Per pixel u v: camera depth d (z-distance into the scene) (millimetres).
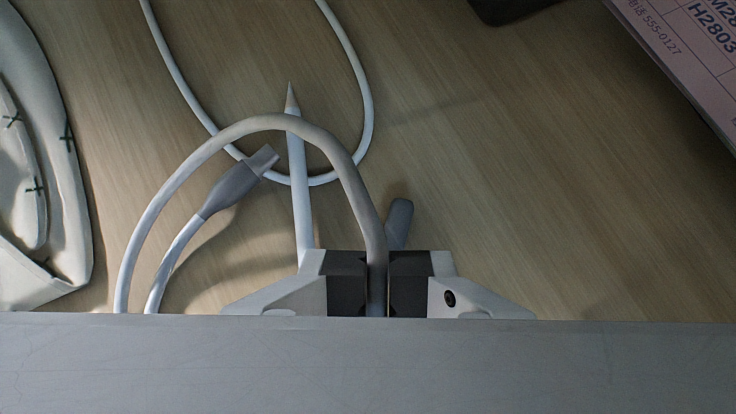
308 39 250
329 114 237
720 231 221
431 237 218
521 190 226
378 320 78
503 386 62
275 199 222
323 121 235
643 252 217
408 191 225
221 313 94
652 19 239
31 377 65
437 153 231
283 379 64
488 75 246
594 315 208
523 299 210
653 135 237
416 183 226
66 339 72
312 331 74
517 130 236
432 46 250
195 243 215
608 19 258
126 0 256
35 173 218
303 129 137
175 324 76
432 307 111
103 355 69
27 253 206
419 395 61
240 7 256
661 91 245
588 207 224
